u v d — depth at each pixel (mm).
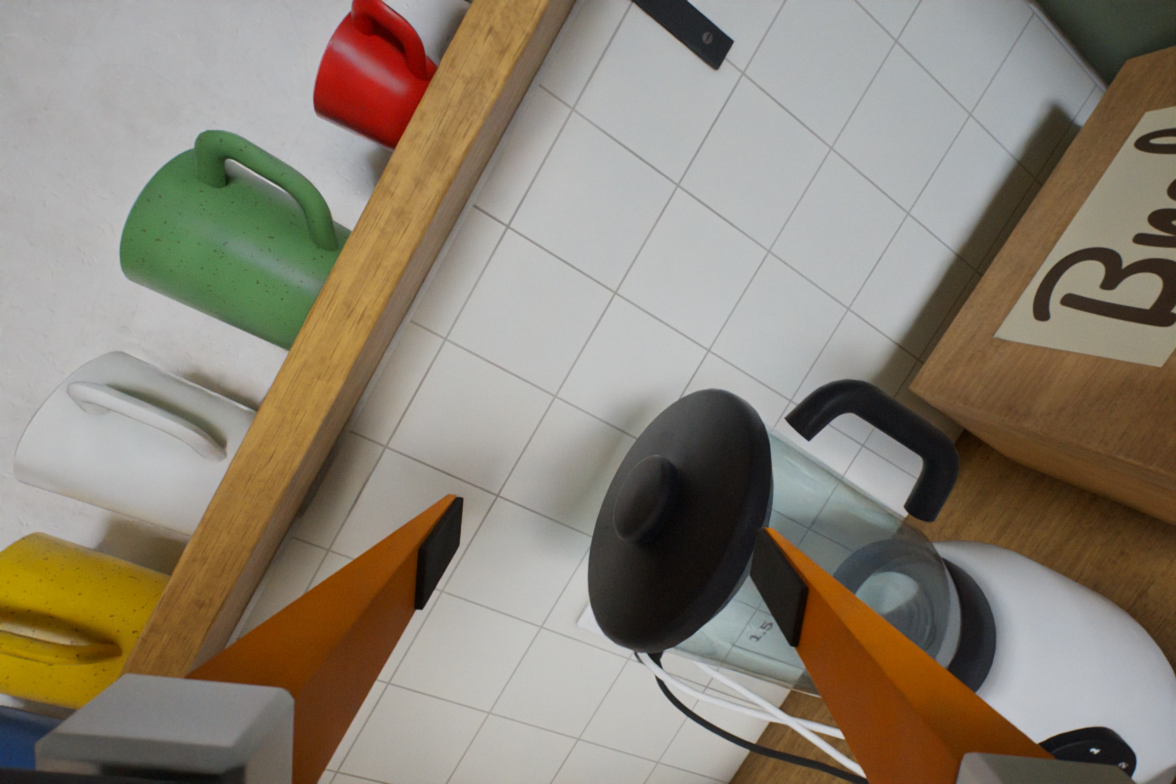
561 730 545
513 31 221
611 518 338
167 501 289
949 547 380
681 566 254
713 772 607
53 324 374
